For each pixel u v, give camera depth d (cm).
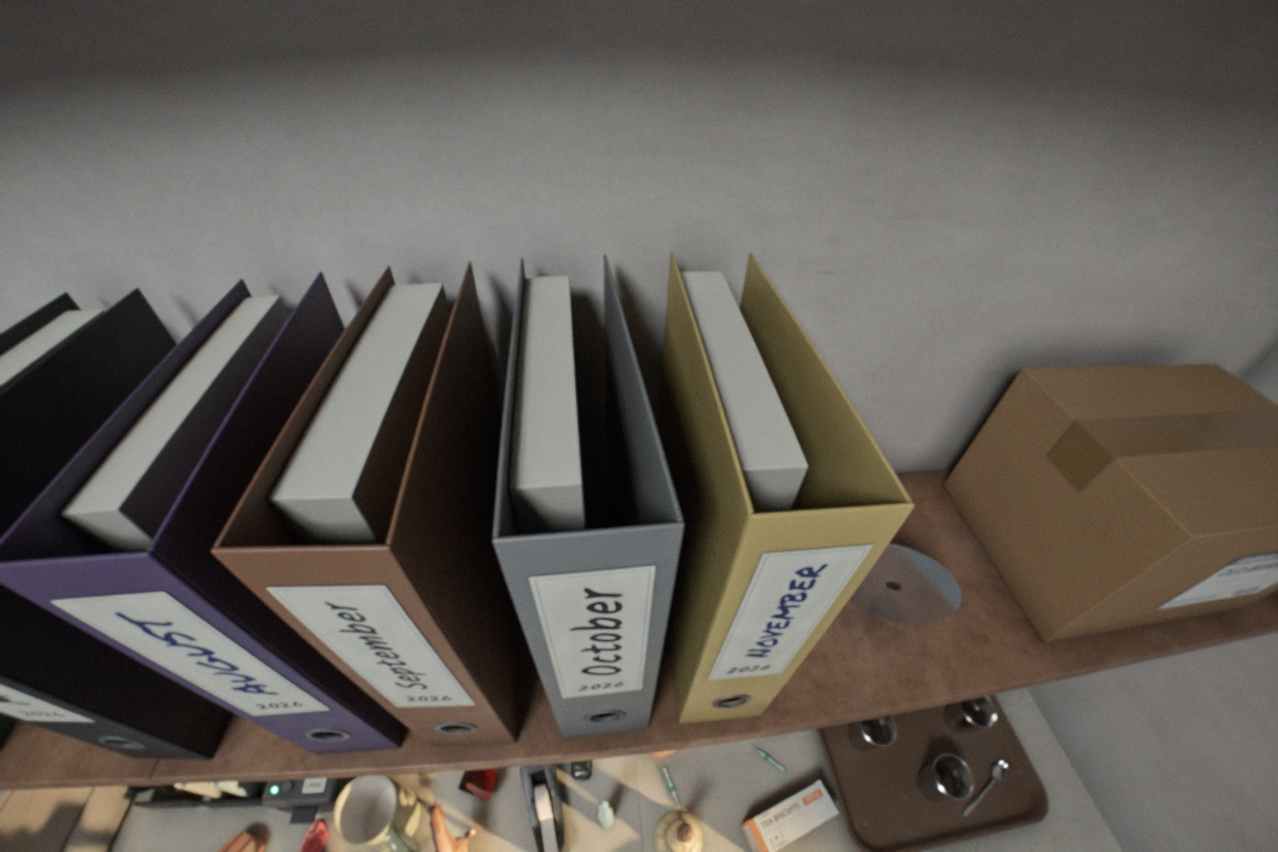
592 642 26.2
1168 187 39.2
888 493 21.9
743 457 23.7
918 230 40.4
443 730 35.9
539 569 20.4
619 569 21.1
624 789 81.2
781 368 33.7
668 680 44.5
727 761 84.7
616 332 33.6
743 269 41.6
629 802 79.7
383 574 19.4
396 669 26.6
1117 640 46.8
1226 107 34.6
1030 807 77.7
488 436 39.7
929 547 55.4
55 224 31.4
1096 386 46.6
